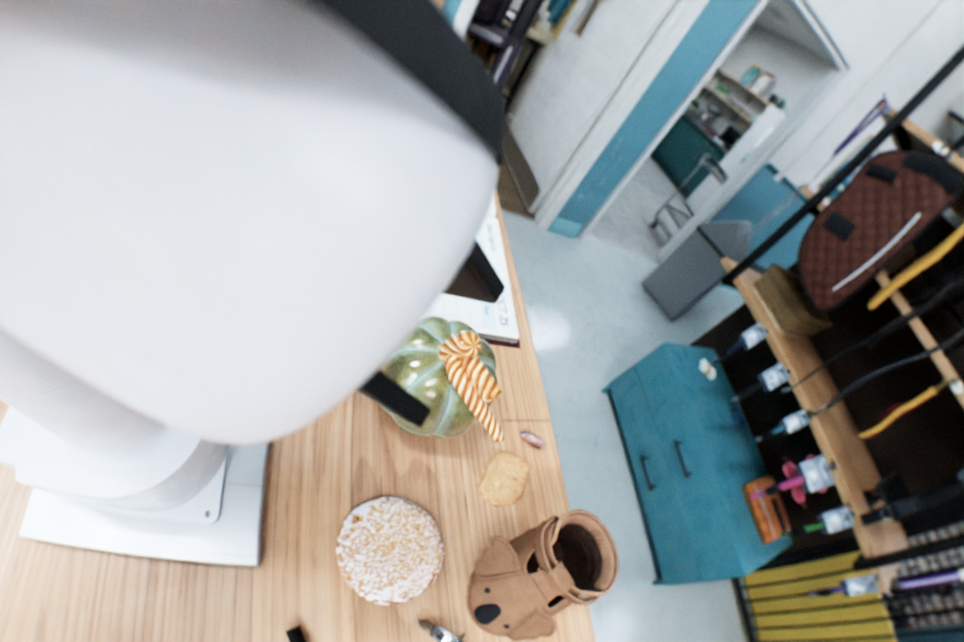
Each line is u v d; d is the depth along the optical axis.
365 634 0.222
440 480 0.328
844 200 0.781
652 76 1.646
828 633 0.945
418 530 0.278
